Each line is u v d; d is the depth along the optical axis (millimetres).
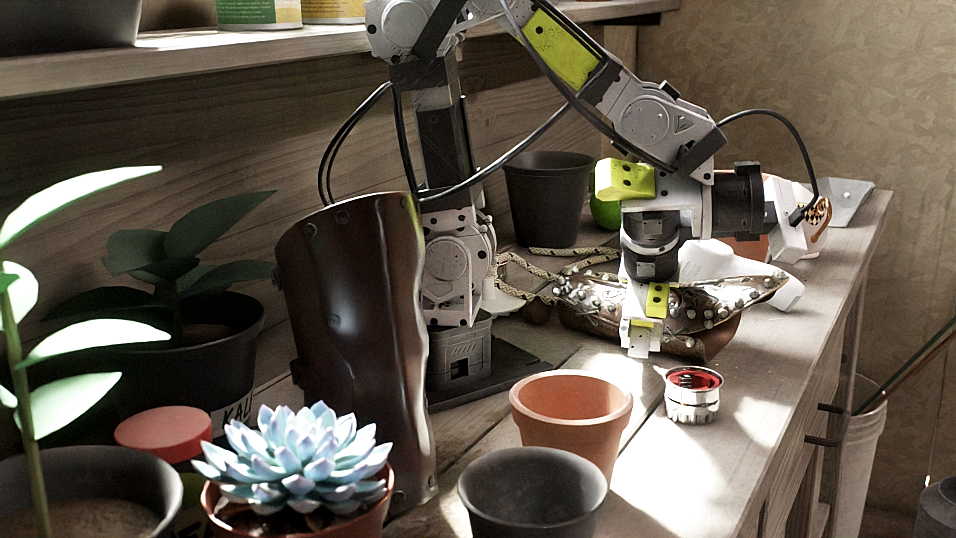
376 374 710
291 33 872
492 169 742
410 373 725
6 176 805
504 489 668
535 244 1464
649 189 872
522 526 578
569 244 1475
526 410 728
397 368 715
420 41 849
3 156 800
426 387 946
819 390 1214
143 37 832
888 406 2248
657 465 822
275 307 1152
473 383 963
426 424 747
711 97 2242
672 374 918
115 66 690
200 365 758
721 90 2227
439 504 763
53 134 841
